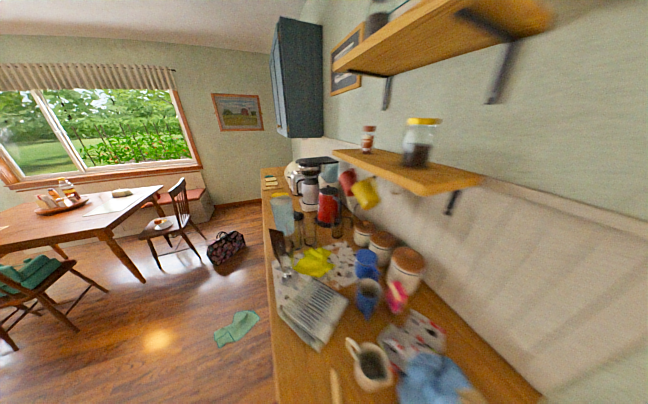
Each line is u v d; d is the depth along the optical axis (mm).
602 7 213
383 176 433
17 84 1423
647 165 209
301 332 466
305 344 453
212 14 1377
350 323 506
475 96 394
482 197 414
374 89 726
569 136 274
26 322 1129
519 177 348
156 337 1146
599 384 275
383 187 779
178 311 1326
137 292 1452
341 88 958
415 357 412
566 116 273
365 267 600
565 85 266
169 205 2238
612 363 259
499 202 382
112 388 882
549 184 308
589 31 230
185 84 2076
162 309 1331
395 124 652
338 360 423
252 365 1043
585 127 256
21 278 906
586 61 240
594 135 249
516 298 379
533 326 355
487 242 420
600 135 243
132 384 909
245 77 2309
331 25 963
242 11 1355
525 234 348
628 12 196
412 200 631
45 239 1027
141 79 1839
